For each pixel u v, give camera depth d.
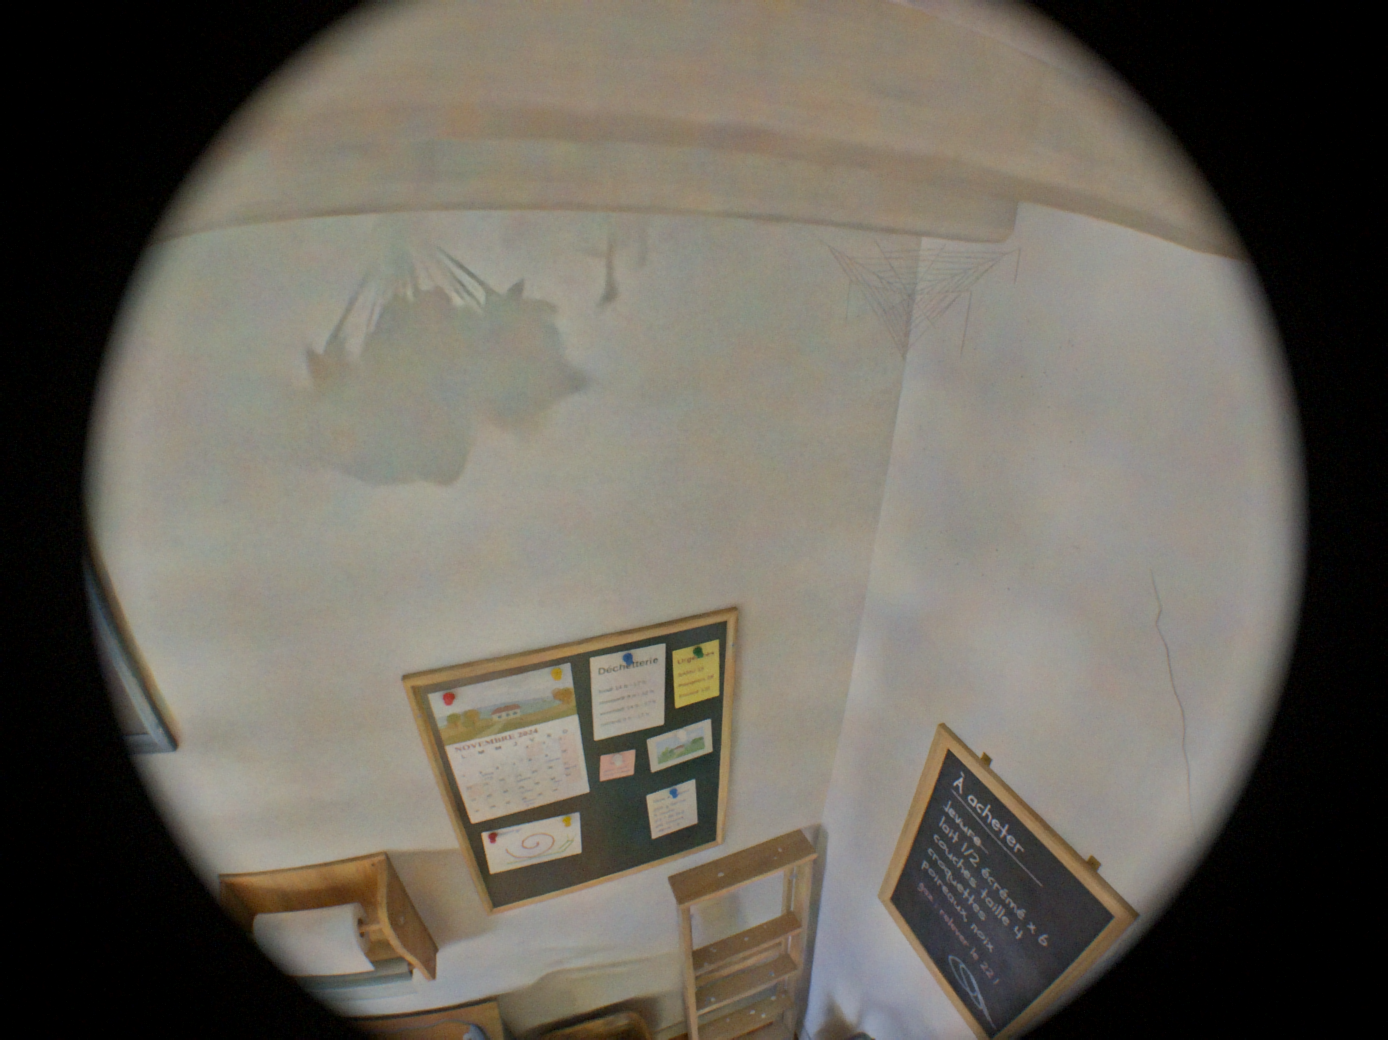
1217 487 0.528
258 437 0.657
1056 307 0.687
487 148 0.472
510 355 0.740
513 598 0.890
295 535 0.723
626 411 0.833
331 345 0.651
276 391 0.645
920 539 1.014
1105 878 0.690
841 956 1.507
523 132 0.255
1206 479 0.539
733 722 1.214
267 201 0.422
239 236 0.560
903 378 0.997
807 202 0.606
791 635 1.169
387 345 0.677
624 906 1.370
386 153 0.443
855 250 0.863
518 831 1.100
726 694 1.152
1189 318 0.527
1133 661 0.648
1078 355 0.670
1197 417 0.539
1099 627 0.692
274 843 0.903
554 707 1.000
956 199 0.671
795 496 1.021
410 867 1.047
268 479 0.681
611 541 0.915
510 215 0.669
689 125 0.250
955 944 1.012
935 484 0.958
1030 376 0.745
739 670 1.153
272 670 0.782
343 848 0.966
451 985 1.272
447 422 0.744
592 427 0.824
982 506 0.865
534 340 0.743
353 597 0.789
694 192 0.560
